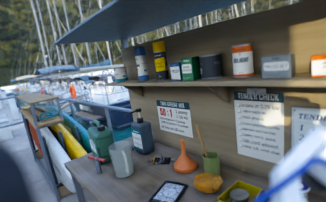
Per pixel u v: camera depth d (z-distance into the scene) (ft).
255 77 2.405
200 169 3.462
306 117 2.349
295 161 0.865
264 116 2.771
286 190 0.828
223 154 3.469
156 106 4.581
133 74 4.975
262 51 2.585
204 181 2.739
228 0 2.700
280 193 0.838
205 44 3.208
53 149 7.194
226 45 2.943
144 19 3.202
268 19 2.429
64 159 6.682
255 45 2.633
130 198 2.964
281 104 2.562
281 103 2.559
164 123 4.506
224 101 3.197
